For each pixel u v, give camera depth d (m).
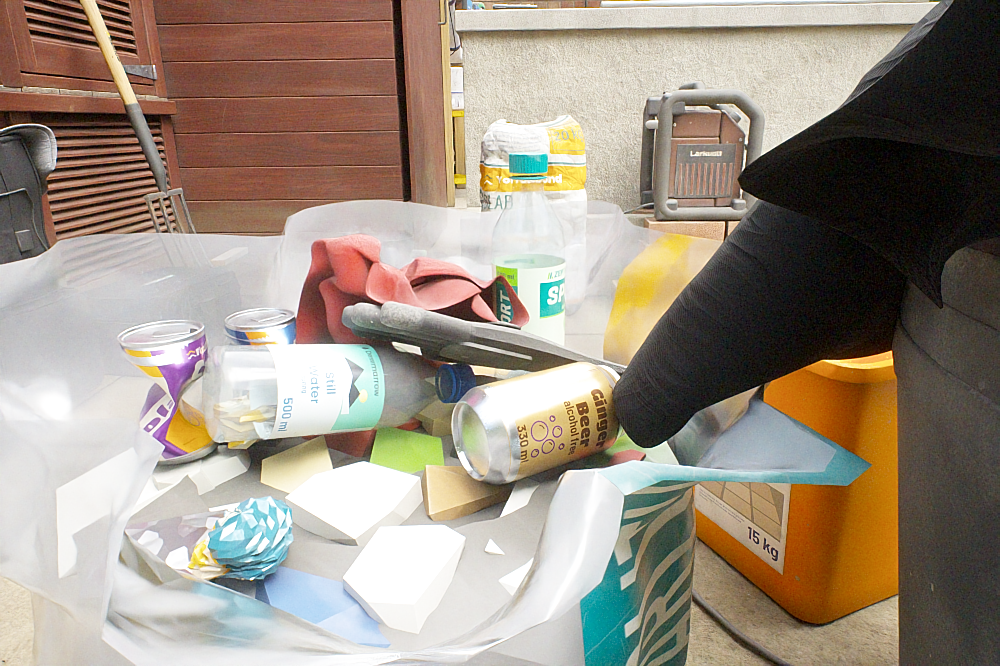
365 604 0.341
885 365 0.599
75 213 1.840
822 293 0.351
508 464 0.407
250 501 0.368
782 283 0.351
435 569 0.360
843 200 0.297
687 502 0.439
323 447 0.497
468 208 2.218
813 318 0.357
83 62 1.870
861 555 0.699
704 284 0.378
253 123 2.359
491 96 2.146
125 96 1.818
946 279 0.316
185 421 0.465
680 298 0.393
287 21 2.256
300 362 0.451
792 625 0.719
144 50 2.173
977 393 0.288
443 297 0.528
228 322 0.530
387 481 0.445
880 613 0.735
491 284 0.587
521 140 1.685
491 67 2.121
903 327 0.378
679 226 1.878
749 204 1.856
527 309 0.564
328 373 0.458
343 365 0.467
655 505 0.349
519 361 0.497
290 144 2.378
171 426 0.447
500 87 2.138
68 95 1.766
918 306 0.350
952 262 0.311
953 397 0.306
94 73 1.918
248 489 0.472
